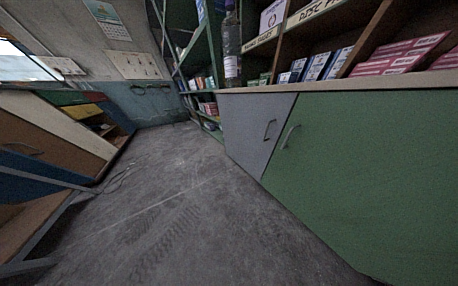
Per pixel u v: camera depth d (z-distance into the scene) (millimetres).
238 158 724
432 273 173
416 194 145
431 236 153
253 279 341
